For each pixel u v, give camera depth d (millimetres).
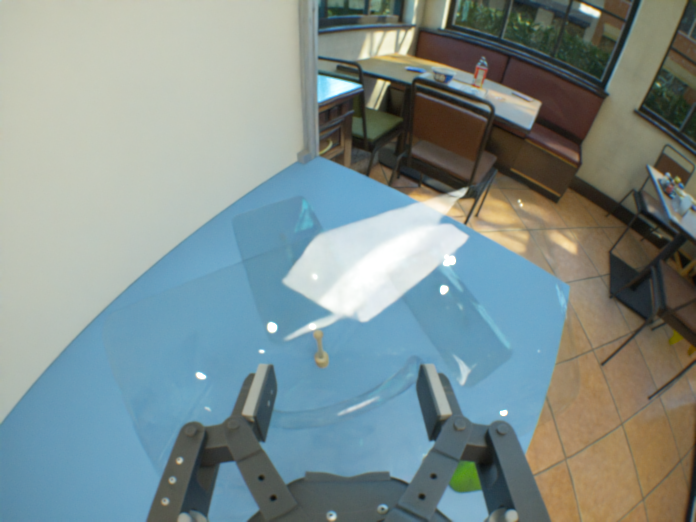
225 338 423
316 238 566
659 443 828
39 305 293
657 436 855
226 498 276
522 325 469
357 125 1469
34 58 151
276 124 601
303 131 686
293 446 334
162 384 362
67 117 234
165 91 347
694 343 791
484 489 91
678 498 601
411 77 1415
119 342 390
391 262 541
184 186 482
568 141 1829
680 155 1213
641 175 1631
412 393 392
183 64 344
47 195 256
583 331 1277
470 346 442
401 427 360
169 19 276
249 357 408
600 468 818
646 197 1438
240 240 552
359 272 522
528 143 1808
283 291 486
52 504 189
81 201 311
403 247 566
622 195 1852
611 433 915
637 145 1527
